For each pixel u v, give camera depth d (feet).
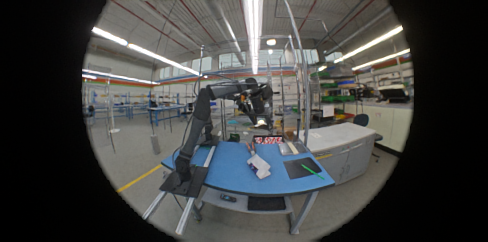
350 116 4.021
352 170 1.486
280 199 1.497
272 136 3.460
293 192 0.691
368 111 3.163
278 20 13.048
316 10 9.231
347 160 1.620
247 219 1.221
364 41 9.569
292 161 1.334
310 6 8.820
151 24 9.063
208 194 1.667
